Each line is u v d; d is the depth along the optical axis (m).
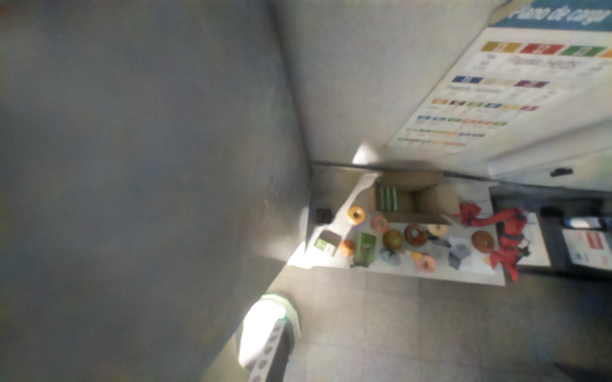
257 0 0.152
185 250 0.100
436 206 0.599
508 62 0.221
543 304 1.302
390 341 1.307
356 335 1.335
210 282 0.128
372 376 1.245
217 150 0.123
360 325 1.355
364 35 0.218
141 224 0.073
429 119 0.373
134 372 0.073
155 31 0.069
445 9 0.178
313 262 0.715
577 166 0.360
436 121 0.376
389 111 0.370
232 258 0.160
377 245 0.719
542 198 0.949
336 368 1.275
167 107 0.080
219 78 0.115
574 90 0.246
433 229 0.689
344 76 0.291
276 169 0.280
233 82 0.133
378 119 0.406
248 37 0.146
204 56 0.099
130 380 0.071
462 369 1.217
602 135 0.301
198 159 0.105
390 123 0.415
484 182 0.714
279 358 0.916
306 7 0.193
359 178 0.812
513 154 0.464
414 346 1.285
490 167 0.533
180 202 0.094
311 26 0.215
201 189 0.110
